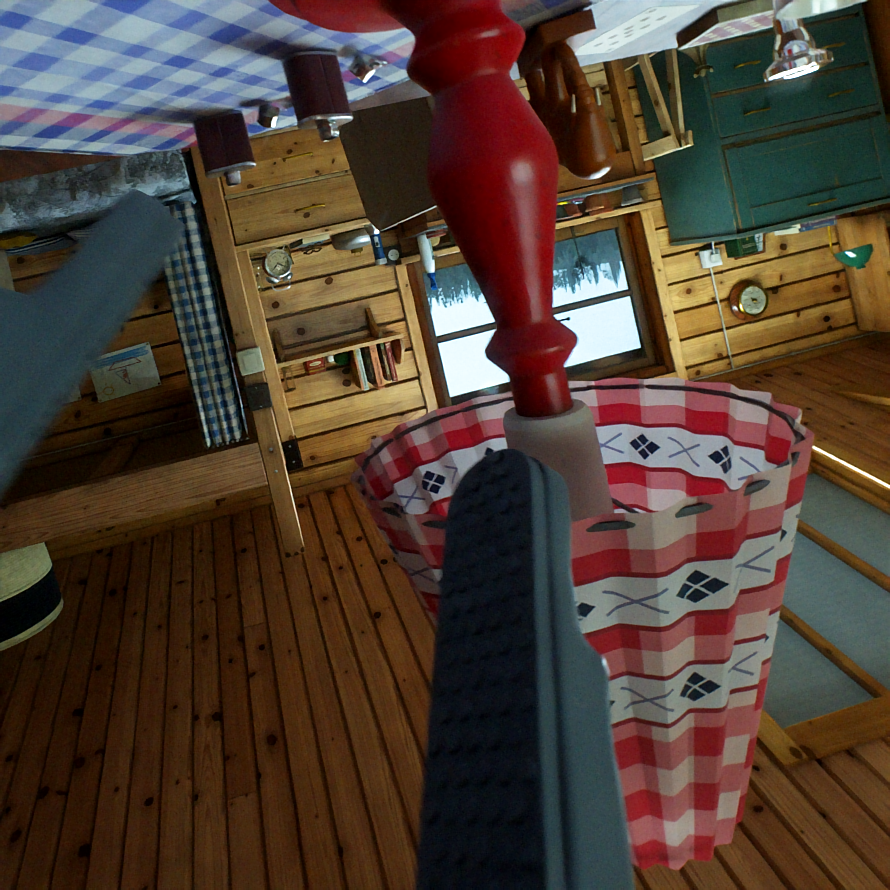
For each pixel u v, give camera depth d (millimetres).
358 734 1677
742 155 2558
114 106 415
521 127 244
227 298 1984
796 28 425
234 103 468
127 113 435
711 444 286
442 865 84
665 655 197
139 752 1745
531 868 73
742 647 209
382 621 2017
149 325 2693
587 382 340
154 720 1831
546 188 247
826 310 3043
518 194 244
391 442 327
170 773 1672
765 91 2577
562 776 80
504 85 251
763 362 3005
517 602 99
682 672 203
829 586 1916
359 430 2787
